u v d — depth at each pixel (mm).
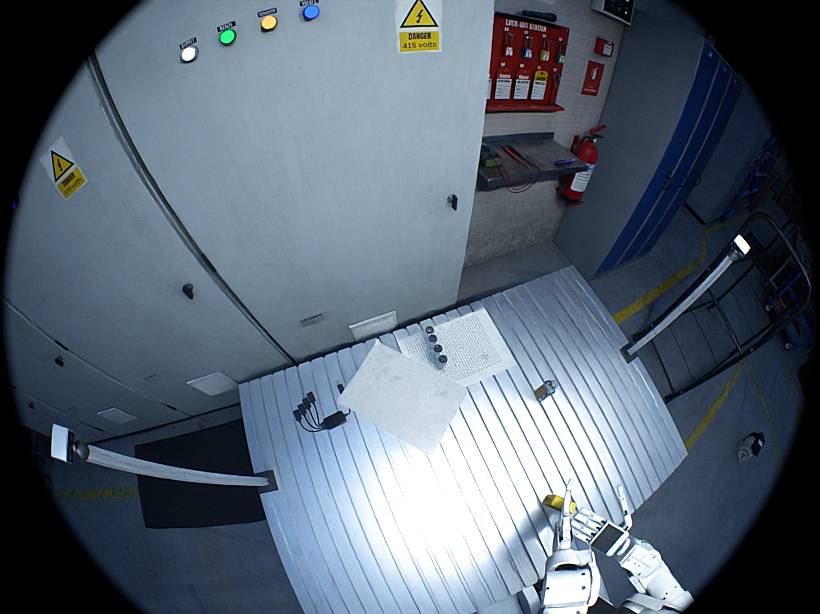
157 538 936
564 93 1027
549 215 1811
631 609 258
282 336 1061
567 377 780
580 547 507
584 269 1843
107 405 903
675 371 1452
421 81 502
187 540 982
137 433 1310
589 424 697
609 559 904
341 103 490
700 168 1155
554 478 628
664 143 889
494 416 736
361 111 521
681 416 1279
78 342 571
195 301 739
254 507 1155
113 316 603
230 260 691
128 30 153
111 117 268
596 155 1221
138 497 1062
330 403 769
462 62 483
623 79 904
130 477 1127
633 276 1898
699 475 1030
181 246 581
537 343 845
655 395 714
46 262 336
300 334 1097
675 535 860
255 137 474
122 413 993
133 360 785
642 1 522
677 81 631
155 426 1324
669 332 1615
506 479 641
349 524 591
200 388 1100
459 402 758
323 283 919
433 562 540
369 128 561
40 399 581
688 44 447
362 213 755
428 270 1075
